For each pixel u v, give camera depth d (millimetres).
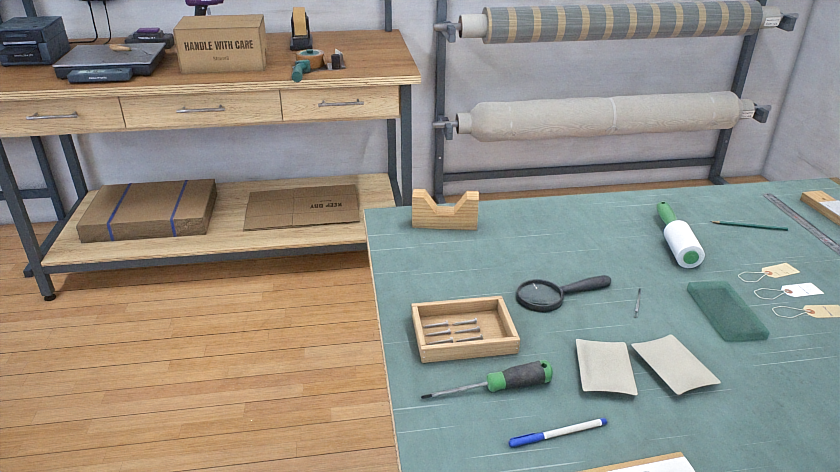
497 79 3174
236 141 3132
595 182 3569
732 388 965
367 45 2692
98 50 2402
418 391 955
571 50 3156
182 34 2258
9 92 2155
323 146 3214
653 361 991
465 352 1010
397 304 1140
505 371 956
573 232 1362
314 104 2378
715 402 940
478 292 1173
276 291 2695
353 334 2457
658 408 929
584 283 1172
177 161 3138
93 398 2160
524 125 2976
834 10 3092
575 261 1265
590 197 1503
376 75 2326
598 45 3164
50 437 2015
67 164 3062
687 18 2849
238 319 2532
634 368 1001
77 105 2250
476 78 3155
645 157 3535
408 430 890
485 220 1405
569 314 1118
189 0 2563
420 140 3278
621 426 899
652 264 1257
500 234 1353
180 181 2976
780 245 1322
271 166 3226
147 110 2295
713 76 3347
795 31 3287
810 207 1467
